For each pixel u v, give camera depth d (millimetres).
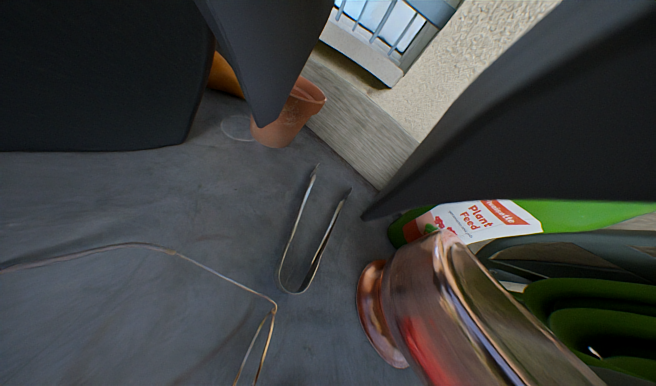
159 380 74
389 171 292
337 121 297
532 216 125
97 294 79
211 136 185
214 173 158
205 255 108
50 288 78
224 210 142
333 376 102
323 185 245
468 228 157
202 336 83
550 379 77
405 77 264
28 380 70
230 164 177
